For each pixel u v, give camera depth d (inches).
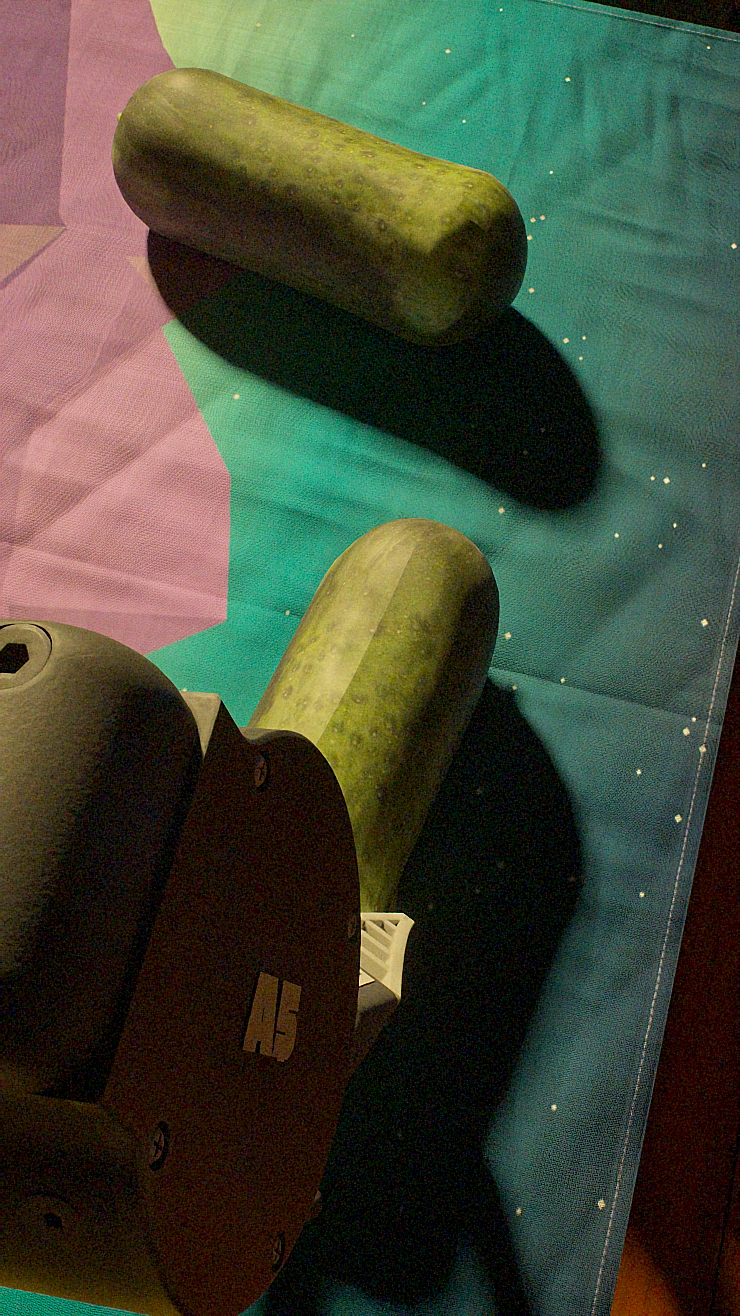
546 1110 16.13
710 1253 43.64
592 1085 16.28
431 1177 15.77
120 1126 5.27
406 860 16.31
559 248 21.96
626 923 17.15
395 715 16.14
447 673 16.62
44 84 23.21
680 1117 45.44
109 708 5.34
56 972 4.96
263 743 6.22
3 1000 4.85
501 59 23.80
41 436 20.08
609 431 20.43
